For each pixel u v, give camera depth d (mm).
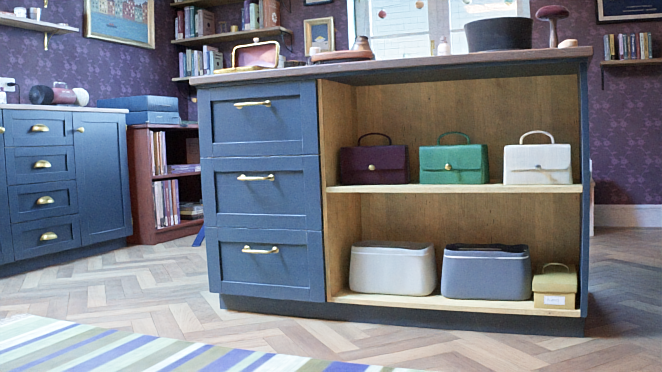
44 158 2640
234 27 4086
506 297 1622
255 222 1805
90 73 3488
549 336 1548
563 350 1434
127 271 2566
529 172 1570
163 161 3374
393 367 1383
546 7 1910
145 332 1692
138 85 3915
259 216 1798
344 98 1880
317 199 1720
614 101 3341
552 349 1447
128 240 3329
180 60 4216
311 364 1412
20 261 2539
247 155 1795
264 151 1772
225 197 1847
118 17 3693
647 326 1568
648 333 1510
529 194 1805
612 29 3305
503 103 1811
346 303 1769
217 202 1860
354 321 1765
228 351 1515
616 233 3135
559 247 1783
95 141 2960
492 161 1839
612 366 1304
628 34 3163
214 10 4300
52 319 1801
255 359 1454
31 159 2567
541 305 1536
